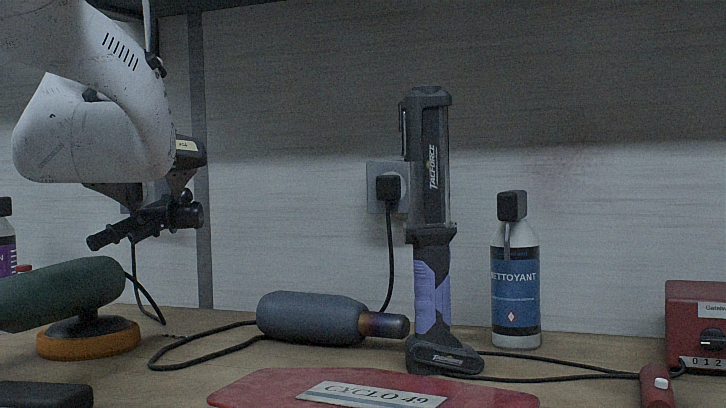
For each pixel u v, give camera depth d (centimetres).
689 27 96.9
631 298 101.9
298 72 121.1
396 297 116.3
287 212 123.5
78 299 95.0
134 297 138.0
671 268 99.5
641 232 100.8
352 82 117.2
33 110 62.9
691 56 97.0
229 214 128.2
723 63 95.5
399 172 109.7
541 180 105.9
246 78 125.2
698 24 96.5
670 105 98.4
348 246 119.2
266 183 124.8
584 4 102.1
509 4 106.3
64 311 92.9
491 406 67.3
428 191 84.5
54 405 69.8
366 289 118.3
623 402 74.1
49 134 61.9
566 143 104.2
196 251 131.6
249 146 125.7
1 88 149.0
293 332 100.9
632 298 101.8
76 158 62.4
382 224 116.5
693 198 97.9
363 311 98.5
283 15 121.6
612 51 101.0
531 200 106.7
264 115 124.2
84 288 96.2
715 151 96.5
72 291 93.7
